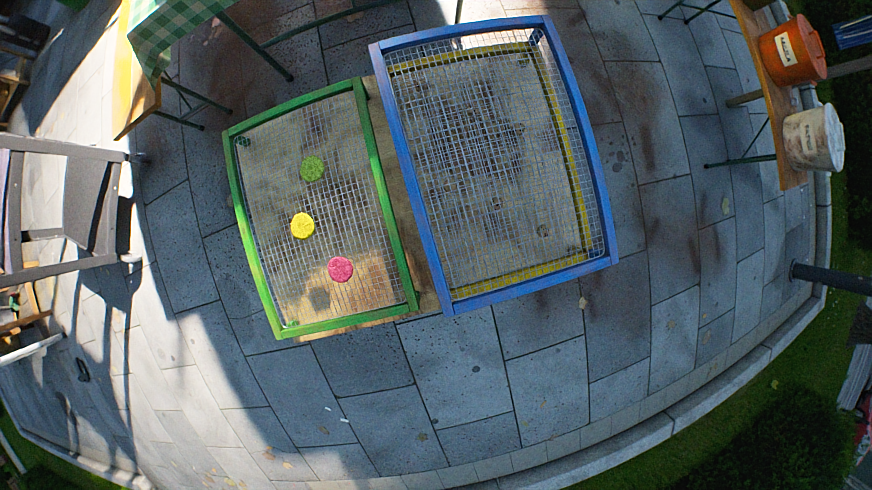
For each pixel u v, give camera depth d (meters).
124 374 1.055
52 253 0.882
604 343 1.125
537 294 1.068
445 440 1.166
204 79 0.850
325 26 0.858
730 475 1.004
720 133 0.994
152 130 0.862
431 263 0.401
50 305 0.937
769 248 1.122
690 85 0.950
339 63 0.892
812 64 0.328
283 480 1.194
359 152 0.522
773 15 0.836
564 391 1.154
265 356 1.061
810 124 0.426
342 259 0.481
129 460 1.187
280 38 0.637
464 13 0.879
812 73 0.352
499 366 1.112
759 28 0.485
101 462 1.206
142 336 1.020
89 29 0.644
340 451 1.159
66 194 0.680
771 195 1.066
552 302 1.078
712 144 1.002
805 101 0.930
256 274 0.470
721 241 1.086
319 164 0.452
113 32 0.699
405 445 1.163
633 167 1.007
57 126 0.742
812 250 1.166
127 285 0.971
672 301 1.117
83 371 1.012
